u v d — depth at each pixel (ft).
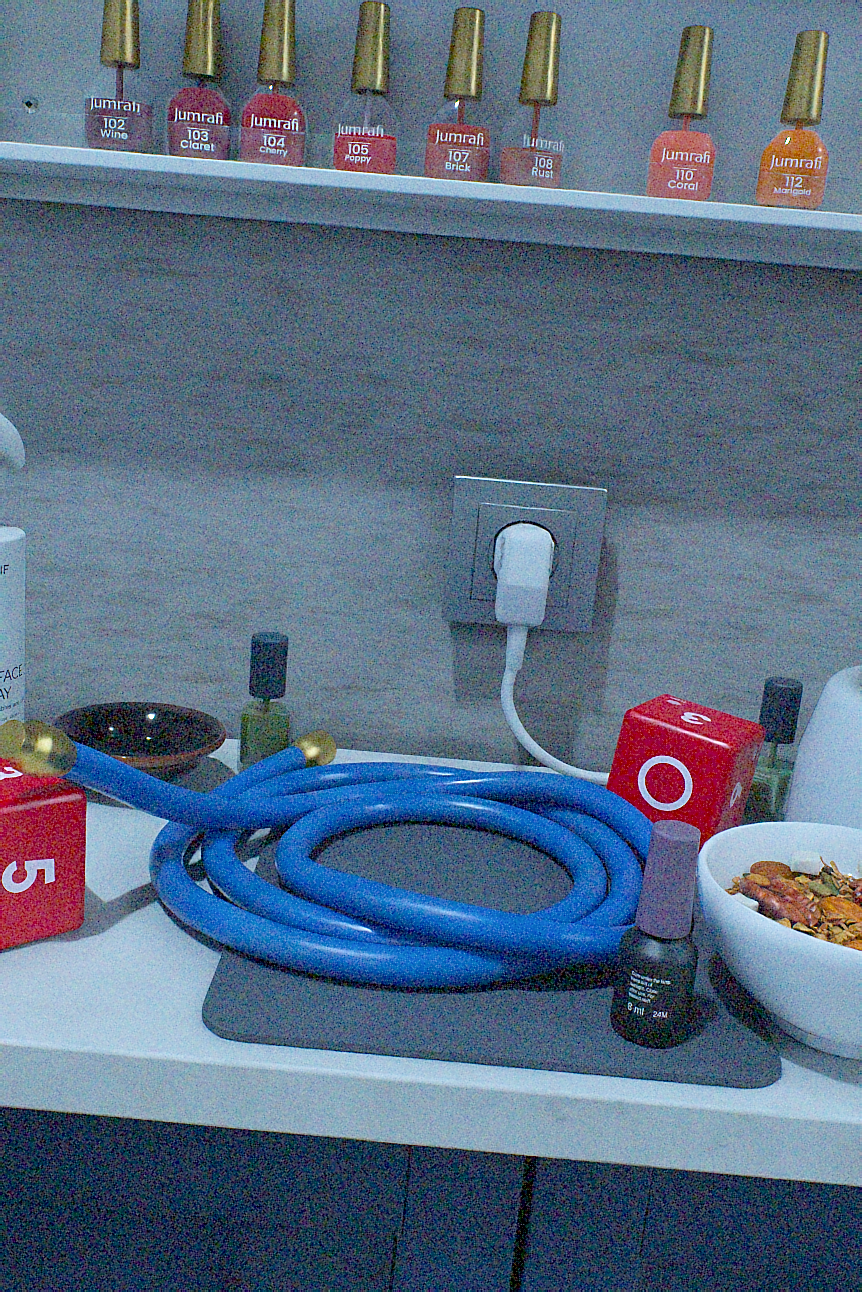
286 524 2.279
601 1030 1.397
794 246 2.096
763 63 2.028
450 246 2.151
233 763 2.198
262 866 1.753
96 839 1.824
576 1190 1.365
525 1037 1.369
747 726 2.009
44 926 1.502
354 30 2.035
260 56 1.977
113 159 1.917
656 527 2.259
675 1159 1.307
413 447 2.237
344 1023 1.366
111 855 1.773
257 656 2.109
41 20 2.047
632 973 1.360
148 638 2.341
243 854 1.816
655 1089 1.311
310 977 1.458
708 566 2.273
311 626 2.325
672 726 1.930
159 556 2.302
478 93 1.972
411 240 2.150
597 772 2.320
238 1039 1.331
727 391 2.196
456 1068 1.318
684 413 2.207
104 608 2.329
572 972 1.525
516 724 2.217
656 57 2.031
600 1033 1.391
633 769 1.967
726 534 2.258
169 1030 1.343
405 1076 1.297
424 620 2.315
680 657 2.317
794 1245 1.374
